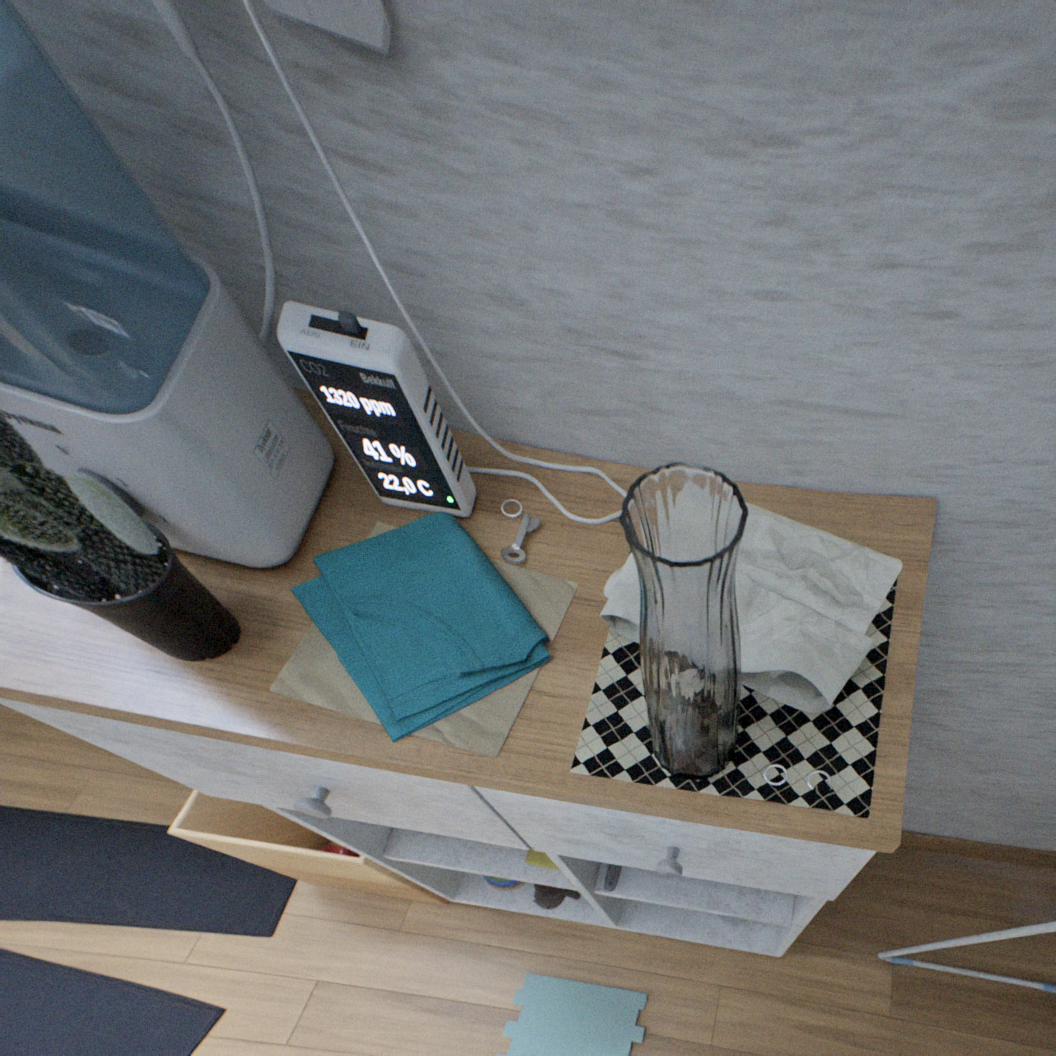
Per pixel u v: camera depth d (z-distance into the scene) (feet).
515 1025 3.791
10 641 1.623
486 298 1.619
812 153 1.313
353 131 1.456
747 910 2.933
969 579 2.067
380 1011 3.869
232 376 1.545
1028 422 1.637
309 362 1.499
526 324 1.641
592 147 1.368
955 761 3.141
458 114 1.387
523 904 3.850
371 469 1.704
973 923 4.041
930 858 4.217
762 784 1.481
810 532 1.759
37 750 4.530
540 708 1.580
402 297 1.671
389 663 1.599
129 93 1.538
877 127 1.280
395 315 1.710
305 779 1.812
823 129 1.290
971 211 1.346
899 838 1.436
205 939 4.053
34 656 1.610
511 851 3.060
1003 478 1.761
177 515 1.581
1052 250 1.382
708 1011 3.840
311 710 1.573
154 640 1.538
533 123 1.365
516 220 1.484
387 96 1.400
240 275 1.750
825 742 1.533
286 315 1.485
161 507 1.572
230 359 1.542
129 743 1.807
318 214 1.587
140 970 3.989
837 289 1.460
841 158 1.313
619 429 1.807
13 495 1.308
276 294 1.759
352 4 1.304
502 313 1.635
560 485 1.852
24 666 1.600
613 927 3.811
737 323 1.539
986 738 2.905
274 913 4.093
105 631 1.642
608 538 1.785
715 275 1.476
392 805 1.899
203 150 1.568
